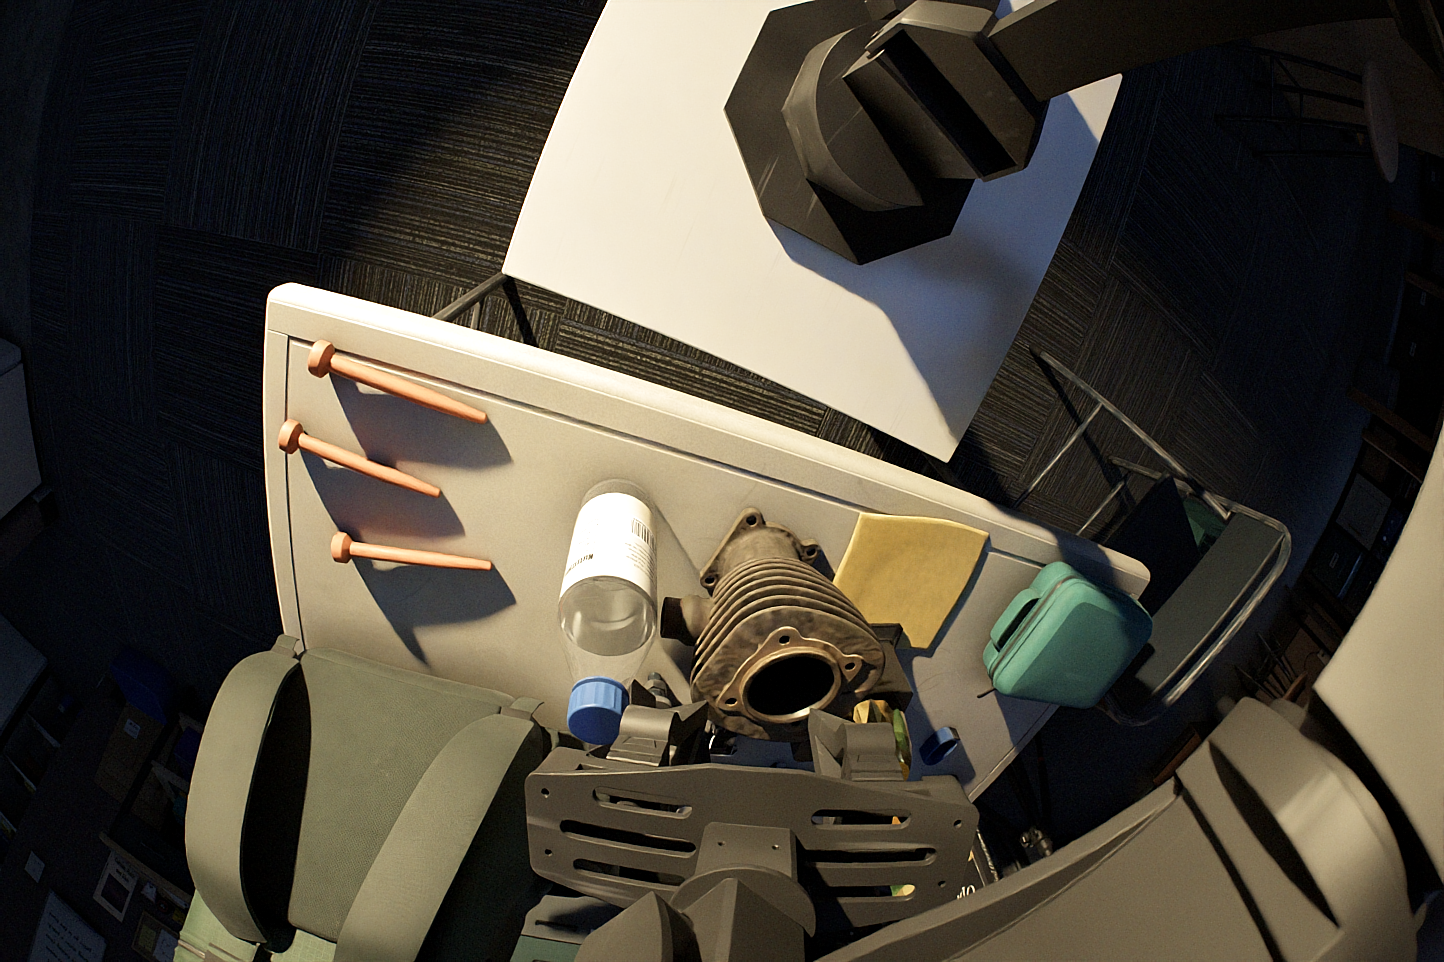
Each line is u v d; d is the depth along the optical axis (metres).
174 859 0.948
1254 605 0.545
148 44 0.568
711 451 0.435
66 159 0.606
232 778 0.255
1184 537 0.914
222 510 1.200
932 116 0.240
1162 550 0.920
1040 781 1.154
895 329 0.436
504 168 0.940
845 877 0.147
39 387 0.889
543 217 0.376
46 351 0.848
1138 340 1.193
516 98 0.878
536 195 0.368
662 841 0.169
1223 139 0.907
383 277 1.004
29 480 0.924
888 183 0.308
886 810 0.160
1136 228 1.051
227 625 1.388
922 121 0.252
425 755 0.398
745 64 0.328
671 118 0.351
